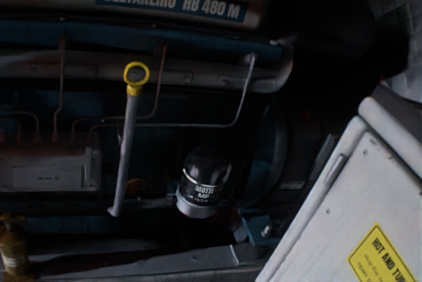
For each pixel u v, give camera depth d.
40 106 0.663
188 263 0.978
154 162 0.833
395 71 0.904
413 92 0.849
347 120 1.112
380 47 0.948
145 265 0.944
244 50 0.687
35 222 0.952
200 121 0.778
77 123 0.711
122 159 0.675
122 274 0.909
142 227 1.067
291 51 0.750
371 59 0.988
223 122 0.794
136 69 0.615
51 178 0.690
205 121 0.781
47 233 0.998
